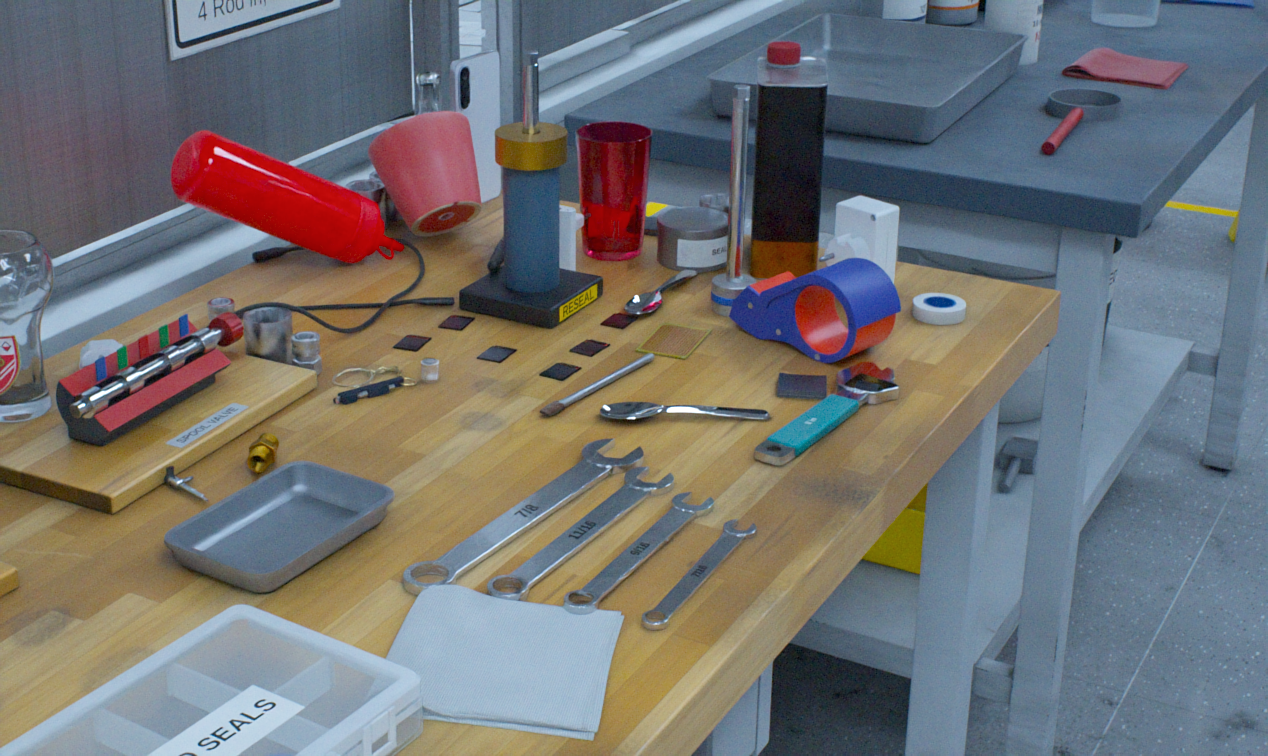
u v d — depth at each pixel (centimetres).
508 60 229.5
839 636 241.0
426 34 215.6
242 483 138.3
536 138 164.1
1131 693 265.4
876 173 213.1
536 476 139.1
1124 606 287.7
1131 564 299.9
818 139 172.0
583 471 138.5
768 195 174.5
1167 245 442.0
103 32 172.3
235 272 180.4
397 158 184.8
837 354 157.2
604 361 159.4
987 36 252.0
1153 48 263.1
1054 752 252.2
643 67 269.9
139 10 175.9
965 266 289.0
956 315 166.5
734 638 117.7
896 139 220.5
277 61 195.6
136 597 122.9
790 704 263.3
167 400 144.7
